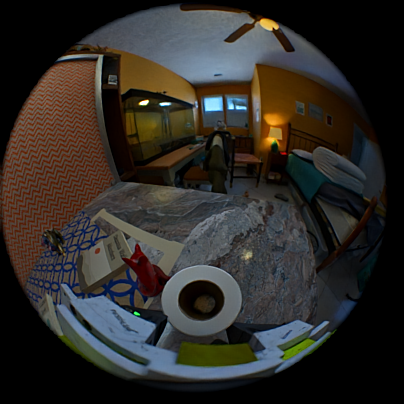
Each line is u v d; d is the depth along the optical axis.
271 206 0.306
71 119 0.212
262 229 0.243
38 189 0.138
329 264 0.308
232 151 1.516
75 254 0.184
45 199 0.181
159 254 0.219
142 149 0.786
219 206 0.335
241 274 0.166
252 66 0.907
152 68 0.905
